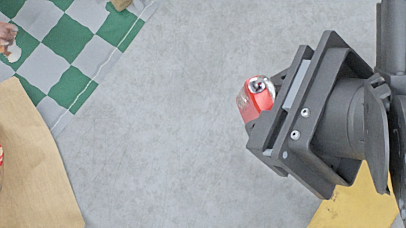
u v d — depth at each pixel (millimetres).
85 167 912
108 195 904
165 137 920
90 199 903
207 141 918
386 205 857
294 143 755
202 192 904
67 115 926
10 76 938
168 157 914
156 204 901
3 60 942
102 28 951
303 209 899
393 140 656
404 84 674
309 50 793
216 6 958
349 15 954
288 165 762
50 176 904
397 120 641
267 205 901
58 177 903
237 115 926
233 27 951
